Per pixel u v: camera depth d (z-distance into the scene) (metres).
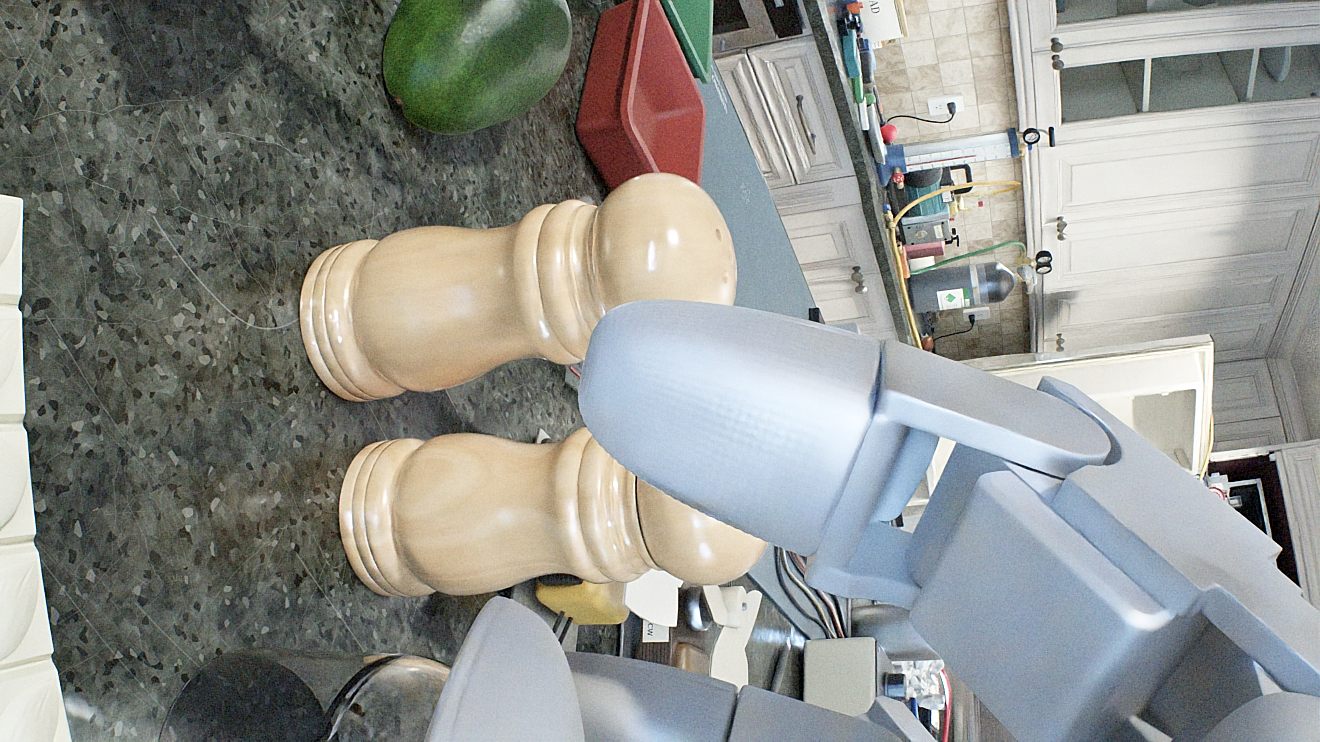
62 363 0.178
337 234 0.284
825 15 1.746
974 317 3.766
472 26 0.309
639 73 0.571
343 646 0.263
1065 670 0.078
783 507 0.096
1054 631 0.079
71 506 0.177
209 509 0.219
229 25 0.237
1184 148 2.369
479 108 0.325
